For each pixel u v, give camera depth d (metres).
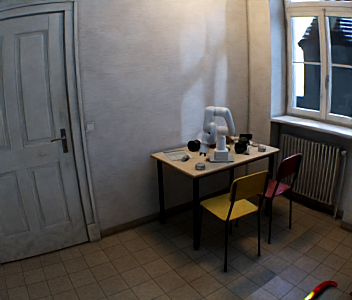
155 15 2.435
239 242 2.493
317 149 2.764
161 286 1.984
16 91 1.933
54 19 1.951
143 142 2.679
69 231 2.441
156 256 2.353
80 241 2.524
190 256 2.338
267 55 2.966
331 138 2.686
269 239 2.415
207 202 2.340
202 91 2.934
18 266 2.099
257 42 3.040
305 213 2.885
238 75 3.174
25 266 2.116
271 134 3.200
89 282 2.009
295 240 2.427
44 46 1.981
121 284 2.004
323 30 2.525
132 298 1.857
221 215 2.119
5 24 1.720
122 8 2.246
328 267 1.967
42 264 2.178
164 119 2.752
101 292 1.906
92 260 2.288
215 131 2.211
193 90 2.867
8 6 1.660
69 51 2.081
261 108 3.215
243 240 2.519
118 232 2.734
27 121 2.041
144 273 2.135
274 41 2.906
